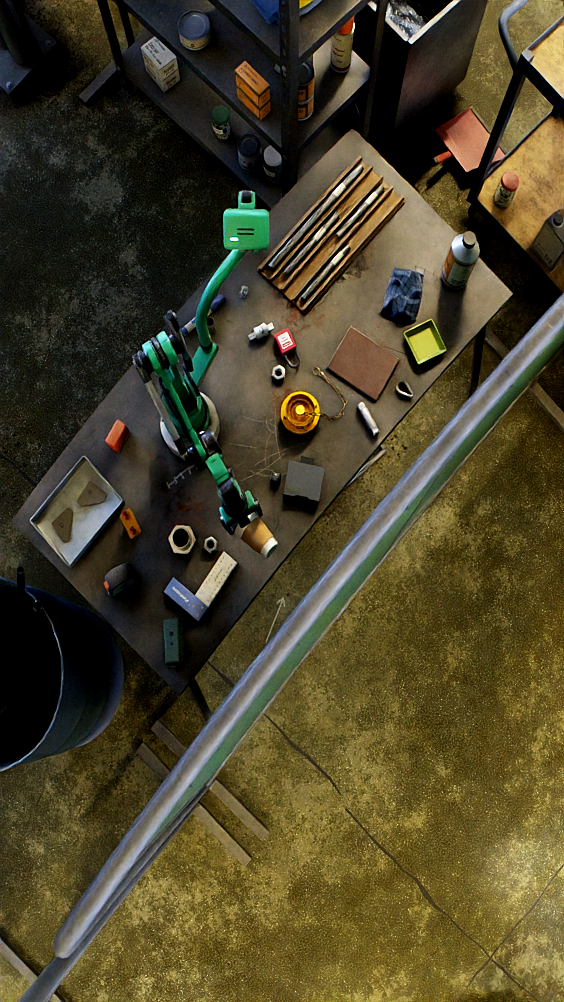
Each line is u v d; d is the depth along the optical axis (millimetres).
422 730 2717
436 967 2847
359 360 1748
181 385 1434
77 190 2251
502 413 2270
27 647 2215
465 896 2826
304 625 862
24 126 2180
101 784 2565
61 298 2303
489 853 2818
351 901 2762
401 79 1993
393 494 858
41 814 2544
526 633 2728
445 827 2779
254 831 2643
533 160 2327
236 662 2584
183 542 1755
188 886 2662
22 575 1688
